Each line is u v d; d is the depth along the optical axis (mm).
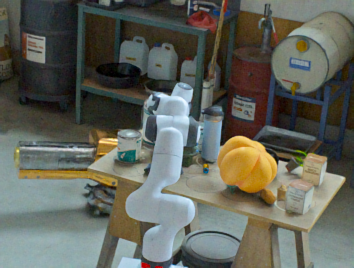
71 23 6163
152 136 3328
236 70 5748
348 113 5913
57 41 6164
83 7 5892
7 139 5896
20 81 6448
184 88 3772
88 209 5069
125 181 3799
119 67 6310
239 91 5766
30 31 6160
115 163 3924
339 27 5470
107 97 6743
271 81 5396
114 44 6580
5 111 6346
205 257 3953
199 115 5792
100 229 4865
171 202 3186
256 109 5767
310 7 5802
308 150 5226
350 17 5701
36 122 6198
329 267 4658
